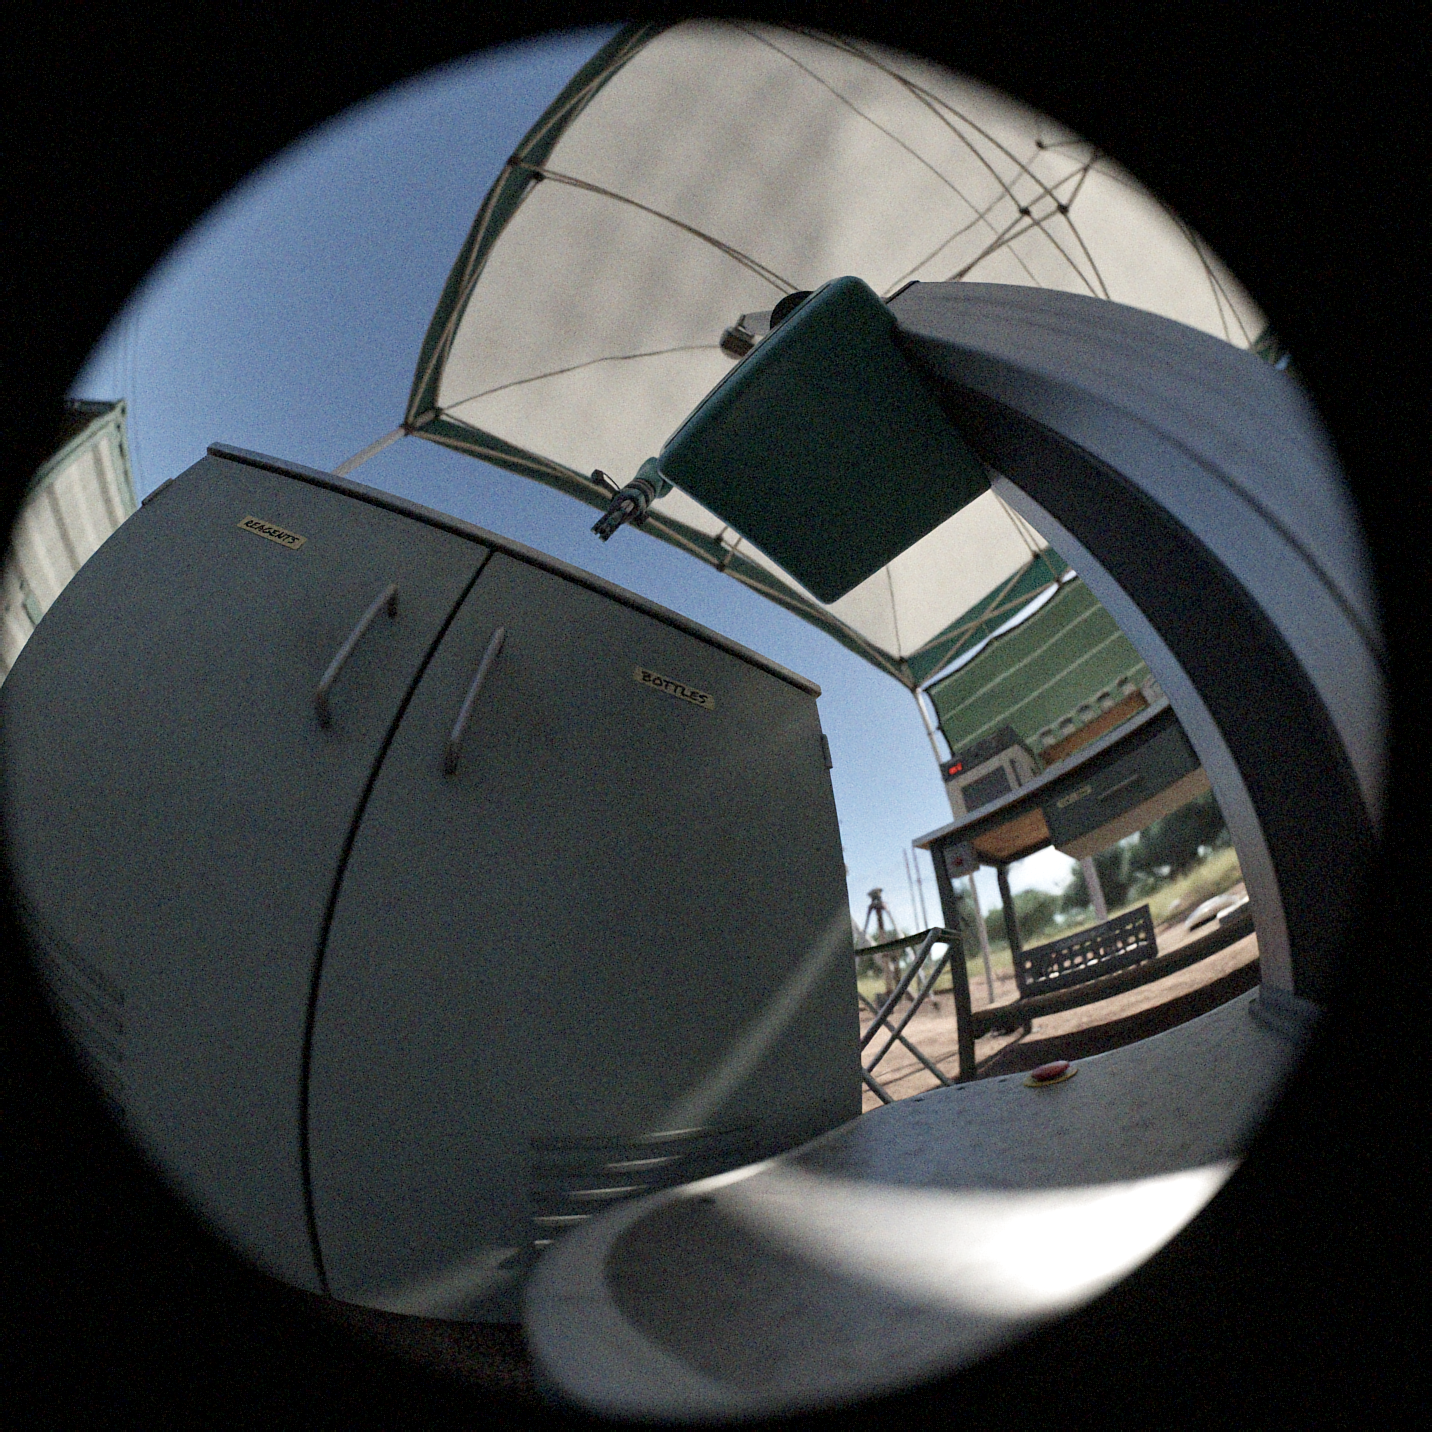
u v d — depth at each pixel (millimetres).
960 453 337
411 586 324
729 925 330
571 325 1206
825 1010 329
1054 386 117
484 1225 108
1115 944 758
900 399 304
